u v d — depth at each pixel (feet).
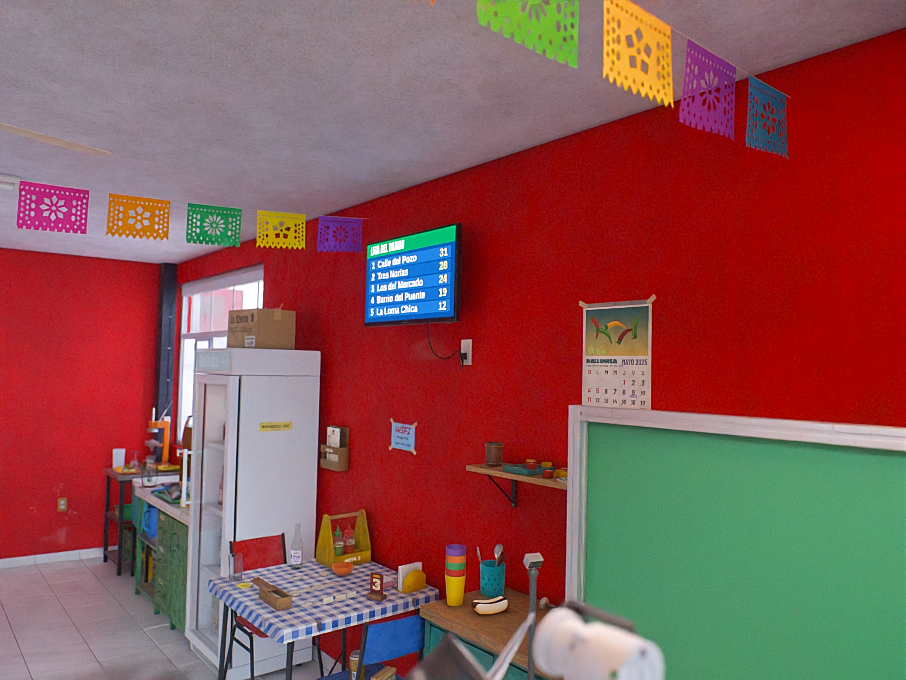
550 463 8.415
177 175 10.868
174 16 5.850
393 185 11.213
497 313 9.501
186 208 13.189
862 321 5.885
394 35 6.124
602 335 8.065
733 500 4.983
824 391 6.104
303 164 10.142
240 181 11.158
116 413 19.848
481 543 9.533
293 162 10.052
